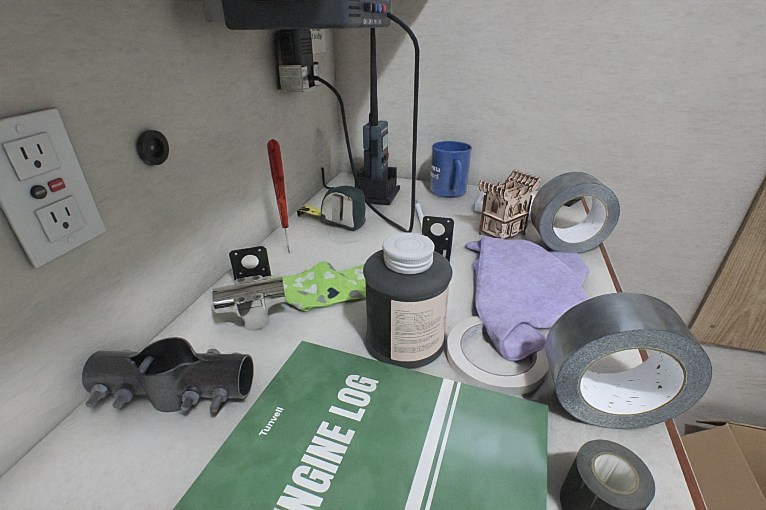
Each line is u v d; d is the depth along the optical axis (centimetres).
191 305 49.8
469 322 44.9
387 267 38.0
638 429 34.1
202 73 46.4
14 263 29.8
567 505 27.8
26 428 32.2
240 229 58.5
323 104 80.0
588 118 74.4
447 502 27.4
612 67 69.1
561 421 35.0
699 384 30.1
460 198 79.5
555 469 31.2
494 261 55.1
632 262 86.2
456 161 73.7
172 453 32.5
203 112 47.6
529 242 59.5
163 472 31.0
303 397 35.3
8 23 27.0
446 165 76.2
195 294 50.9
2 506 28.4
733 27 61.5
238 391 34.7
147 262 42.6
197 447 33.0
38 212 30.2
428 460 30.1
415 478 28.9
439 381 36.8
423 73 78.5
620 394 34.8
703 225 78.1
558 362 32.2
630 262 86.4
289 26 37.4
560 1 66.4
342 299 49.8
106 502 28.9
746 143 69.0
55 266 33.0
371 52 65.2
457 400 35.0
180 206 46.2
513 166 82.9
